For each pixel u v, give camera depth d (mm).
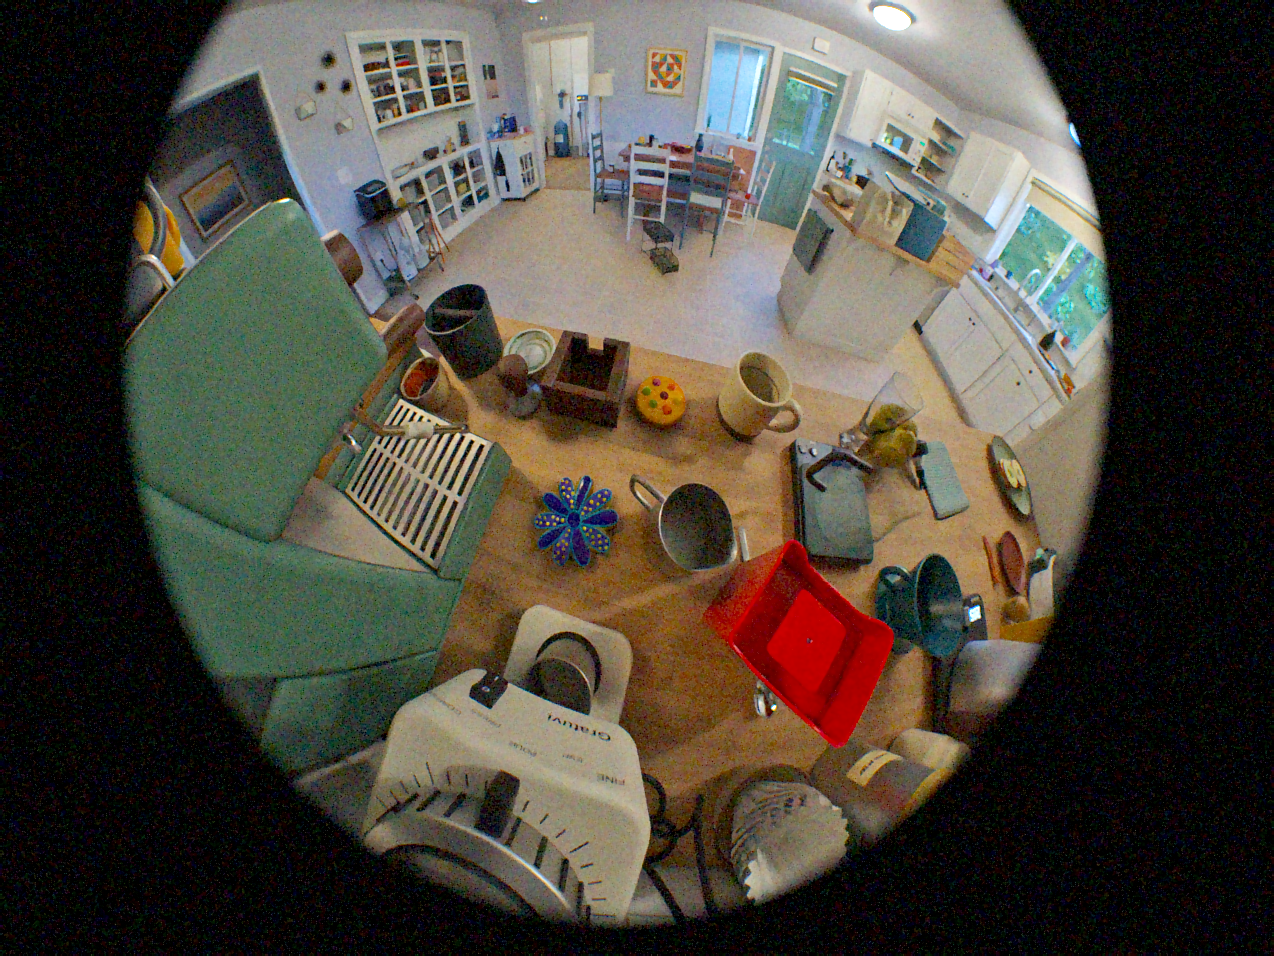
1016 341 748
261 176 1037
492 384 401
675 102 2633
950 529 211
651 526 232
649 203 2953
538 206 3320
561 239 2653
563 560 248
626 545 268
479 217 3164
